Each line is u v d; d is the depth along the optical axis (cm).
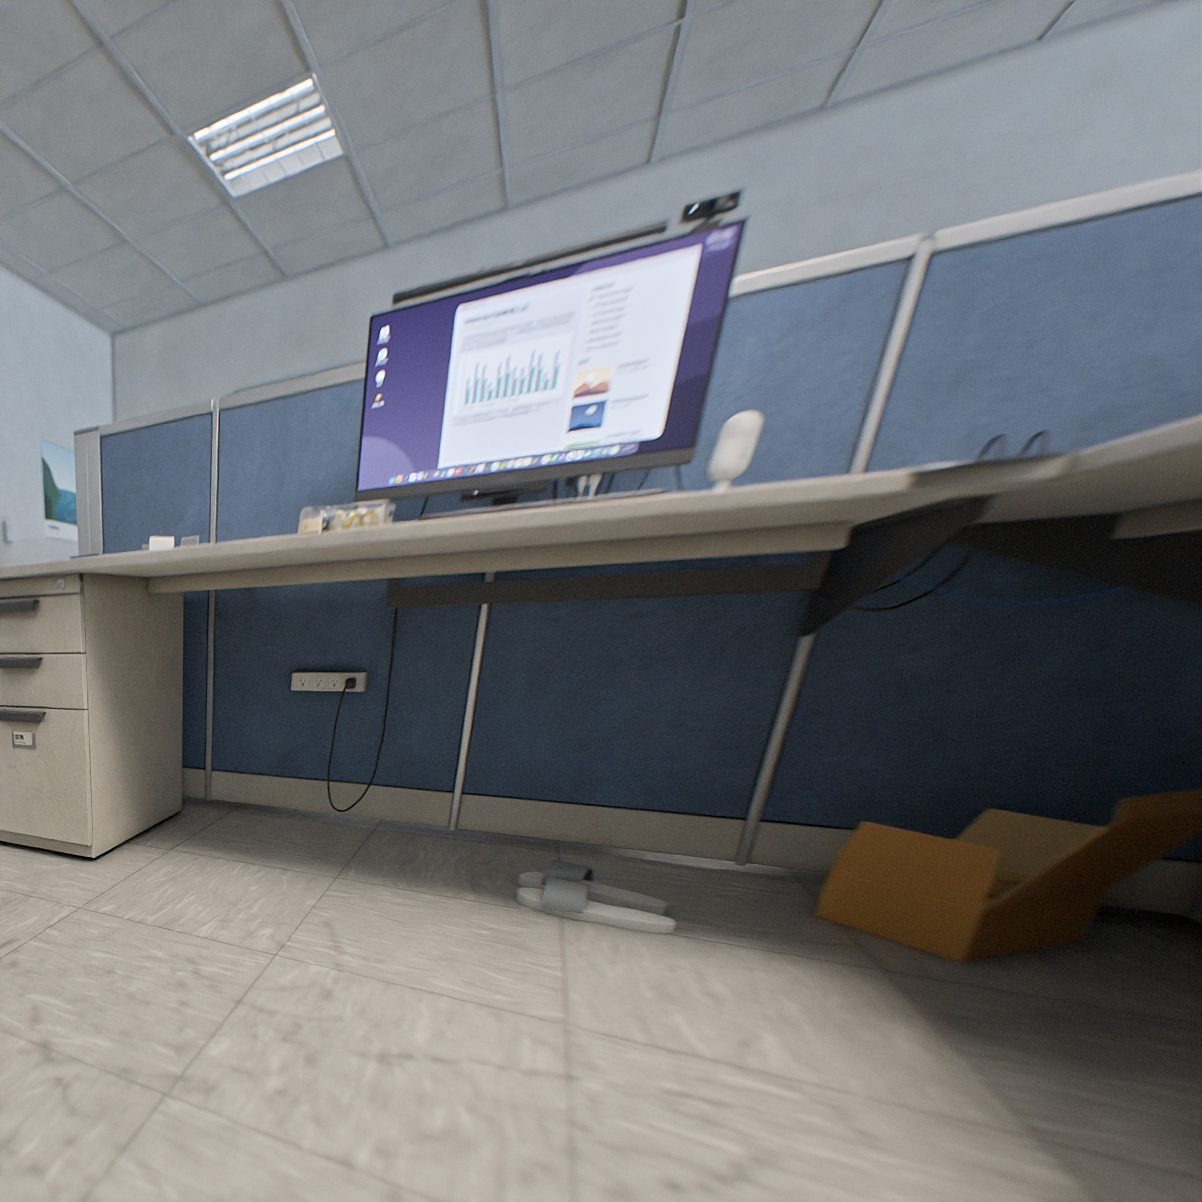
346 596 182.6
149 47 246.2
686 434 123.0
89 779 166.2
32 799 177.1
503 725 170.8
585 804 166.8
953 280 115.1
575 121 291.8
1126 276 106.2
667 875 152.6
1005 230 110.8
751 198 307.6
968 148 273.1
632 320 122.5
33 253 378.6
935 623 127.0
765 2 237.1
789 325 126.4
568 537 115.9
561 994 107.0
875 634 131.6
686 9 238.3
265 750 208.0
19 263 388.3
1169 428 61.5
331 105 276.8
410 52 252.7
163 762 199.1
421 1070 90.4
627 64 262.1
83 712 160.0
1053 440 114.1
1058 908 113.6
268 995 109.8
